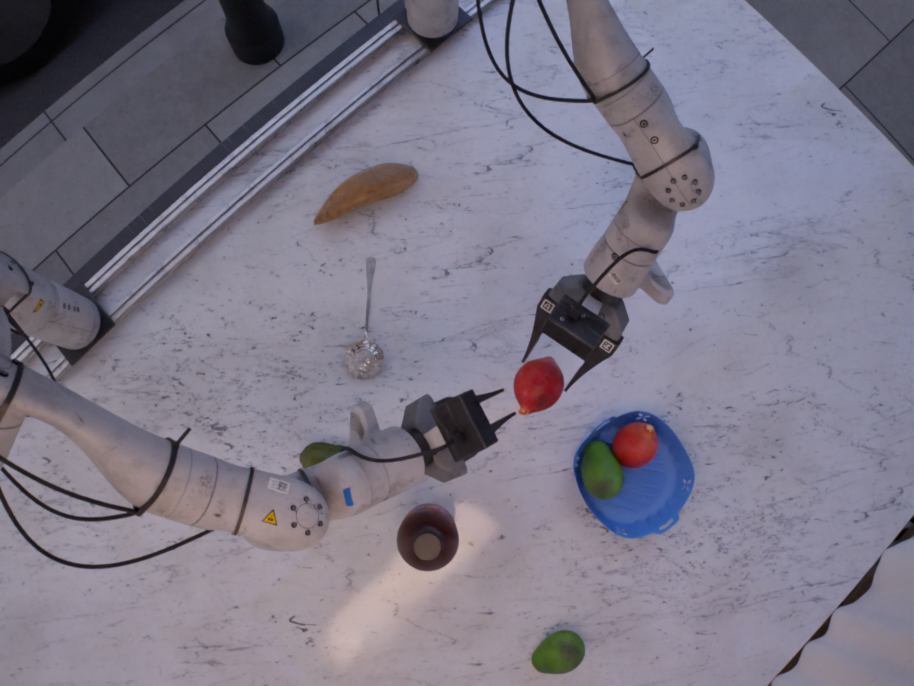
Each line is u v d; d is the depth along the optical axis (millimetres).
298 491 691
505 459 1166
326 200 1190
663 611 1136
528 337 1198
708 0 1310
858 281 1231
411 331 1194
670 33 1295
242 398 1169
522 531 1150
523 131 1254
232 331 1185
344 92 1256
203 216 1214
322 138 1232
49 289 990
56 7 2103
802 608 1141
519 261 1217
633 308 1211
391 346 1189
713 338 1207
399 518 1147
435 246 1217
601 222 1232
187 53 2173
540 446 1171
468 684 1110
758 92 1282
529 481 1162
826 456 1182
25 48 2144
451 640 1120
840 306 1223
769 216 1244
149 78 2157
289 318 1191
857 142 1274
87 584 1114
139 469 604
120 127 2129
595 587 1139
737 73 1286
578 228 1229
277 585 1125
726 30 1300
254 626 1114
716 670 1123
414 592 1130
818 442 1185
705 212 1241
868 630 1026
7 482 1134
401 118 1251
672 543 1153
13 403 530
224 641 1109
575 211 1234
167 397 1165
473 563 1140
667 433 1156
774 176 1256
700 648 1128
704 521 1160
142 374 1170
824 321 1218
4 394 524
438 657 1115
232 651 1107
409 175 1198
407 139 1245
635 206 814
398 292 1203
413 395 1178
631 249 806
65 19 2170
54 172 2102
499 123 1255
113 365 1170
